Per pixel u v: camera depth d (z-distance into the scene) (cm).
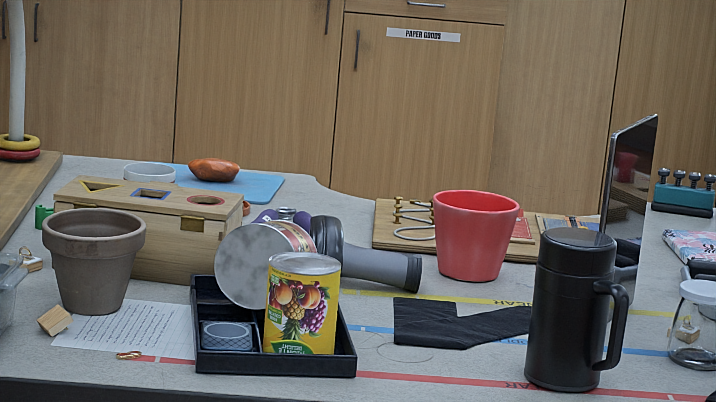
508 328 179.5
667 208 237.1
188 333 169.6
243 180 233.0
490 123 451.6
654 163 467.2
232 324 166.3
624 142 175.8
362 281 192.5
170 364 160.5
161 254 184.5
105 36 444.9
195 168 229.7
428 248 205.2
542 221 219.9
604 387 164.6
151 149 453.5
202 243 183.4
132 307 176.1
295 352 161.1
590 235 162.0
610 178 174.2
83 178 192.3
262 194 226.2
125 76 447.9
